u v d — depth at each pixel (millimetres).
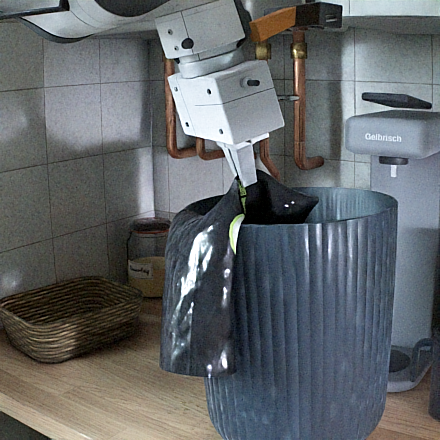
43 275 1275
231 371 680
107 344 1128
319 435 715
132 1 560
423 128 855
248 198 740
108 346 1134
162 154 1473
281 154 1289
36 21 635
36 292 1192
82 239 1350
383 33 1110
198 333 668
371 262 690
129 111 1413
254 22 685
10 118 1162
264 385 708
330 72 1189
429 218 985
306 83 1224
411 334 1038
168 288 701
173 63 1309
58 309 1224
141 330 1206
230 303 670
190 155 1393
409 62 1093
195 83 665
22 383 985
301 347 687
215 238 666
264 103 647
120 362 1070
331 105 1203
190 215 729
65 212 1304
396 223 735
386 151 889
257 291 683
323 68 1196
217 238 665
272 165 1235
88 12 574
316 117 1227
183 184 1454
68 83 1264
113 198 1409
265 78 642
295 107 1153
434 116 929
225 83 625
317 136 1234
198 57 652
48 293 1211
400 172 996
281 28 694
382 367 747
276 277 672
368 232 681
